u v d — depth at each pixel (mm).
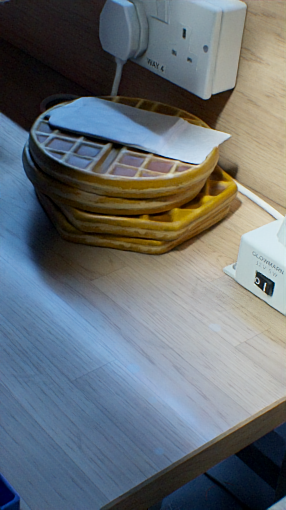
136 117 803
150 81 929
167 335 661
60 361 628
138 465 552
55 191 737
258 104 813
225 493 1547
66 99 1005
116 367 627
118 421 582
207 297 705
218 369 632
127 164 736
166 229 729
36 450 557
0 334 649
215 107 861
